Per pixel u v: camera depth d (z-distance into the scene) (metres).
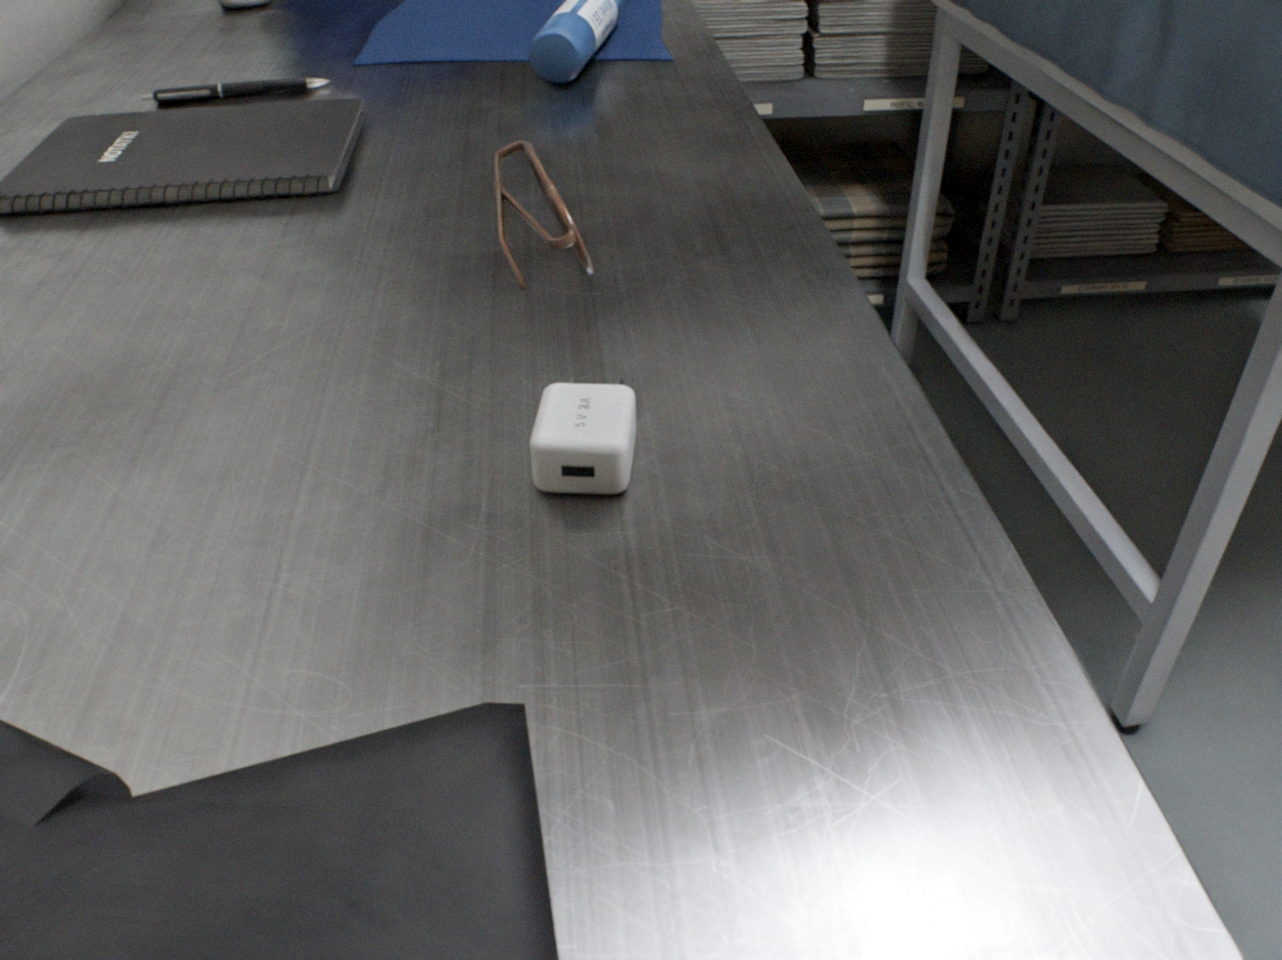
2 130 0.727
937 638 0.322
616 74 0.799
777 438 0.409
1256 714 1.411
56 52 0.918
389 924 0.216
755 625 0.328
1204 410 2.012
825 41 1.980
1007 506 1.783
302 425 0.420
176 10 1.007
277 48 0.880
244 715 0.301
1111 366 2.145
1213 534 1.166
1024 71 1.459
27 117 0.749
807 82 2.005
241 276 0.529
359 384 0.444
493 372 0.451
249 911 0.219
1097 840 0.264
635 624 0.329
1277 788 1.313
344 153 0.663
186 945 0.212
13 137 0.714
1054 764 0.284
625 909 0.252
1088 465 1.873
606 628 0.328
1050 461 1.522
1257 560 1.663
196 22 0.964
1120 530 1.396
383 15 0.965
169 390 0.443
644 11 0.954
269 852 0.230
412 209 0.594
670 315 0.489
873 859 0.261
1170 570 1.237
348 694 0.307
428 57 0.841
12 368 0.460
